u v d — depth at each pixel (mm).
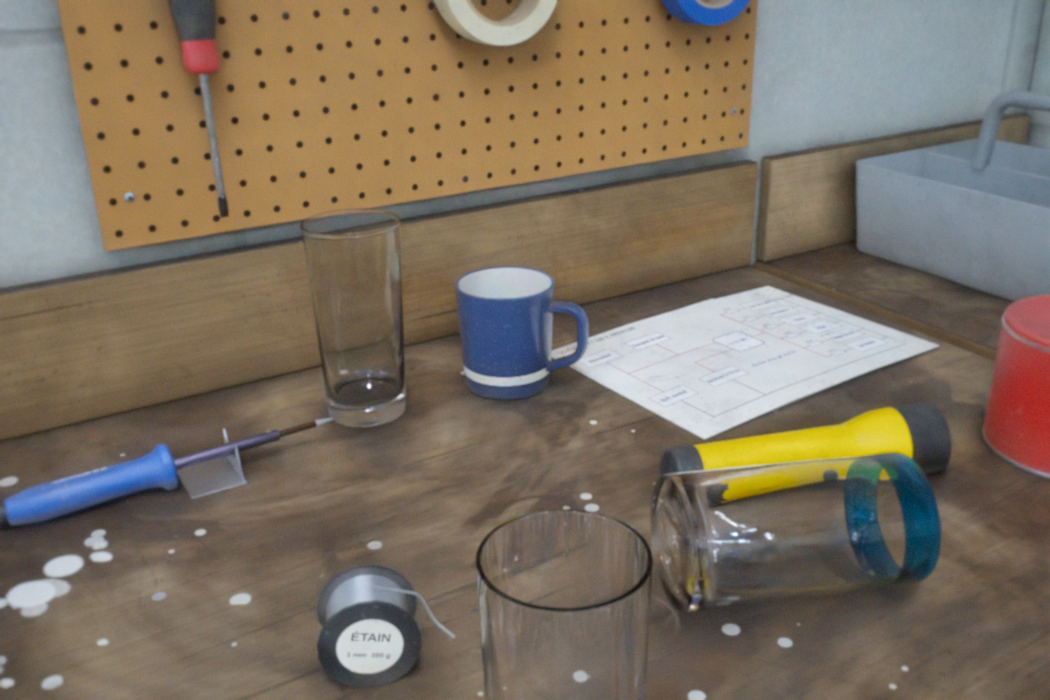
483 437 804
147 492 738
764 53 1101
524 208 990
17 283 798
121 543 678
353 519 699
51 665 569
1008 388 742
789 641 574
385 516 702
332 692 544
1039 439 725
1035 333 723
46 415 825
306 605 613
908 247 1145
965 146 1271
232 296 871
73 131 782
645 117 1023
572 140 988
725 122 1077
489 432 812
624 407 847
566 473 750
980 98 1306
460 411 847
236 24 795
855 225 1239
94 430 829
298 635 588
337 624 528
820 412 831
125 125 779
